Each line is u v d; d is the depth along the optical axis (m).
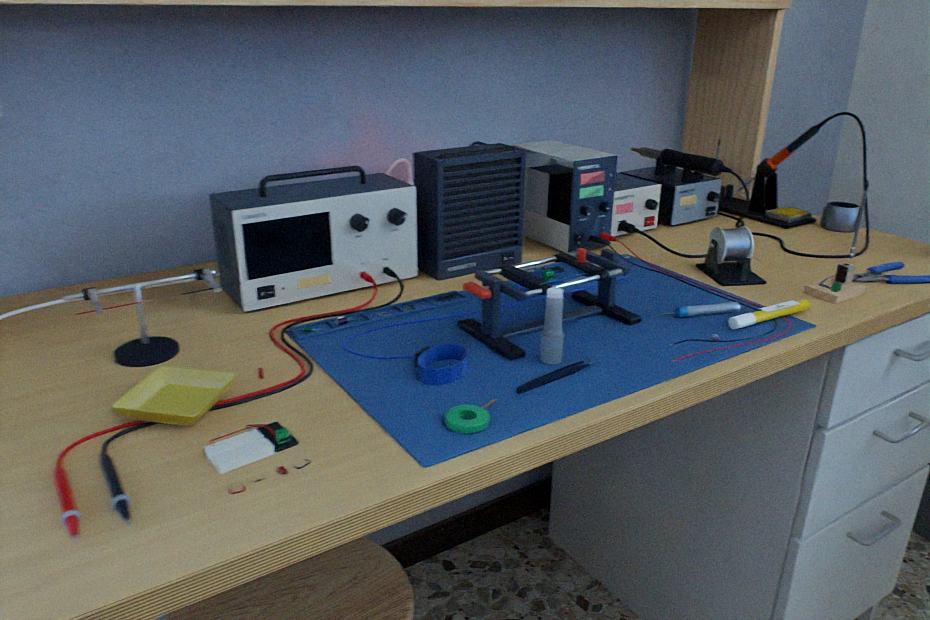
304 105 1.136
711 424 1.194
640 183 1.264
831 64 1.833
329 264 0.967
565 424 0.696
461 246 1.056
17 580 0.503
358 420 0.699
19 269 0.995
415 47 1.205
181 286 1.019
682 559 1.317
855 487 1.139
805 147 1.887
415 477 0.616
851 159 1.947
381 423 0.689
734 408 1.148
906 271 1.106
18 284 1.001
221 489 0.598
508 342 0.835
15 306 0.947
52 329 0.883
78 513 0.554
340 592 0.905
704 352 0.836
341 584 0.917
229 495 0.591
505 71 1.316
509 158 1.044
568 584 1.535
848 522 1.169
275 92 1.105
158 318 0.916
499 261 1.096
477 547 1.636
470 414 0.699
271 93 1.102
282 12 1.073
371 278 0.979
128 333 0.875
